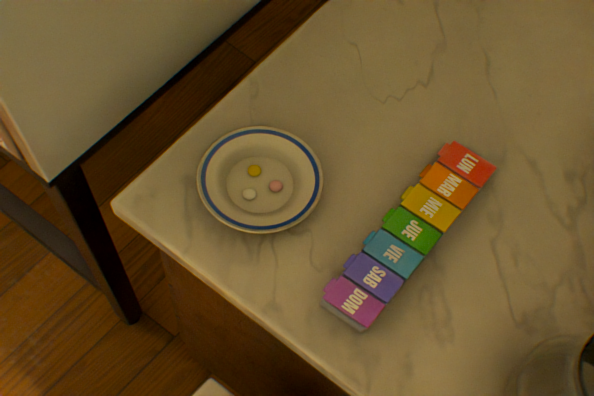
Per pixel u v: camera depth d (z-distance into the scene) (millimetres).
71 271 1610
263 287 727
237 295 723
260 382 1156
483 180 746
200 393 910
